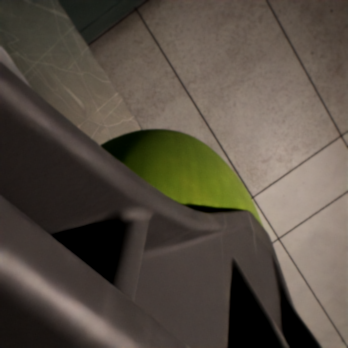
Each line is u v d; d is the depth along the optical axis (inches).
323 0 45.98
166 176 4.40
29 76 12.52
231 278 3.21
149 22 45.21
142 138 5.03
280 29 46.24
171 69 46.26
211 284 2.89
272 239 50.73
